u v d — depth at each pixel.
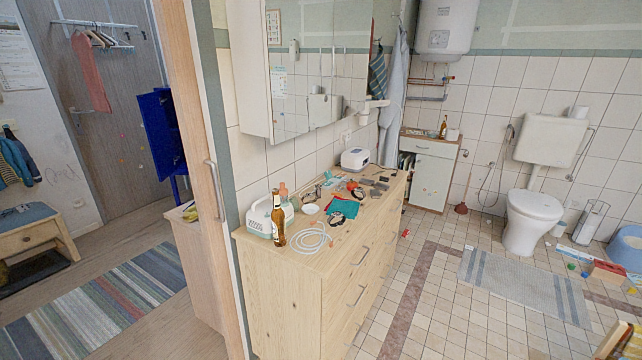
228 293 1.220
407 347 1.548
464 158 2.807
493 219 2.785
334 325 1.098
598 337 1.622
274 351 1.280
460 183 2.917
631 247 2.127
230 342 1.314
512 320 1.718
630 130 2.120
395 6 2.043
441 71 2.631
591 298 1.886
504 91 2.436
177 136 2.555
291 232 1.085
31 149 2.048
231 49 0.885
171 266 2.097
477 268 2.129
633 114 2.080
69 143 2.230
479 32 2.376
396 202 1.588
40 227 1.908
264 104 0.898
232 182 1.029
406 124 2.984
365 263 1.296
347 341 1.343
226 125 0.944
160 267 2.086
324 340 1.041
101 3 2.224
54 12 2.008
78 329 1.612
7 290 1.865
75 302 1.784
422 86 2.765
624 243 2.176
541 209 2.081
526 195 2.287
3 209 1.994
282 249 0.990
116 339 1.564
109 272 2.031
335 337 1.149
